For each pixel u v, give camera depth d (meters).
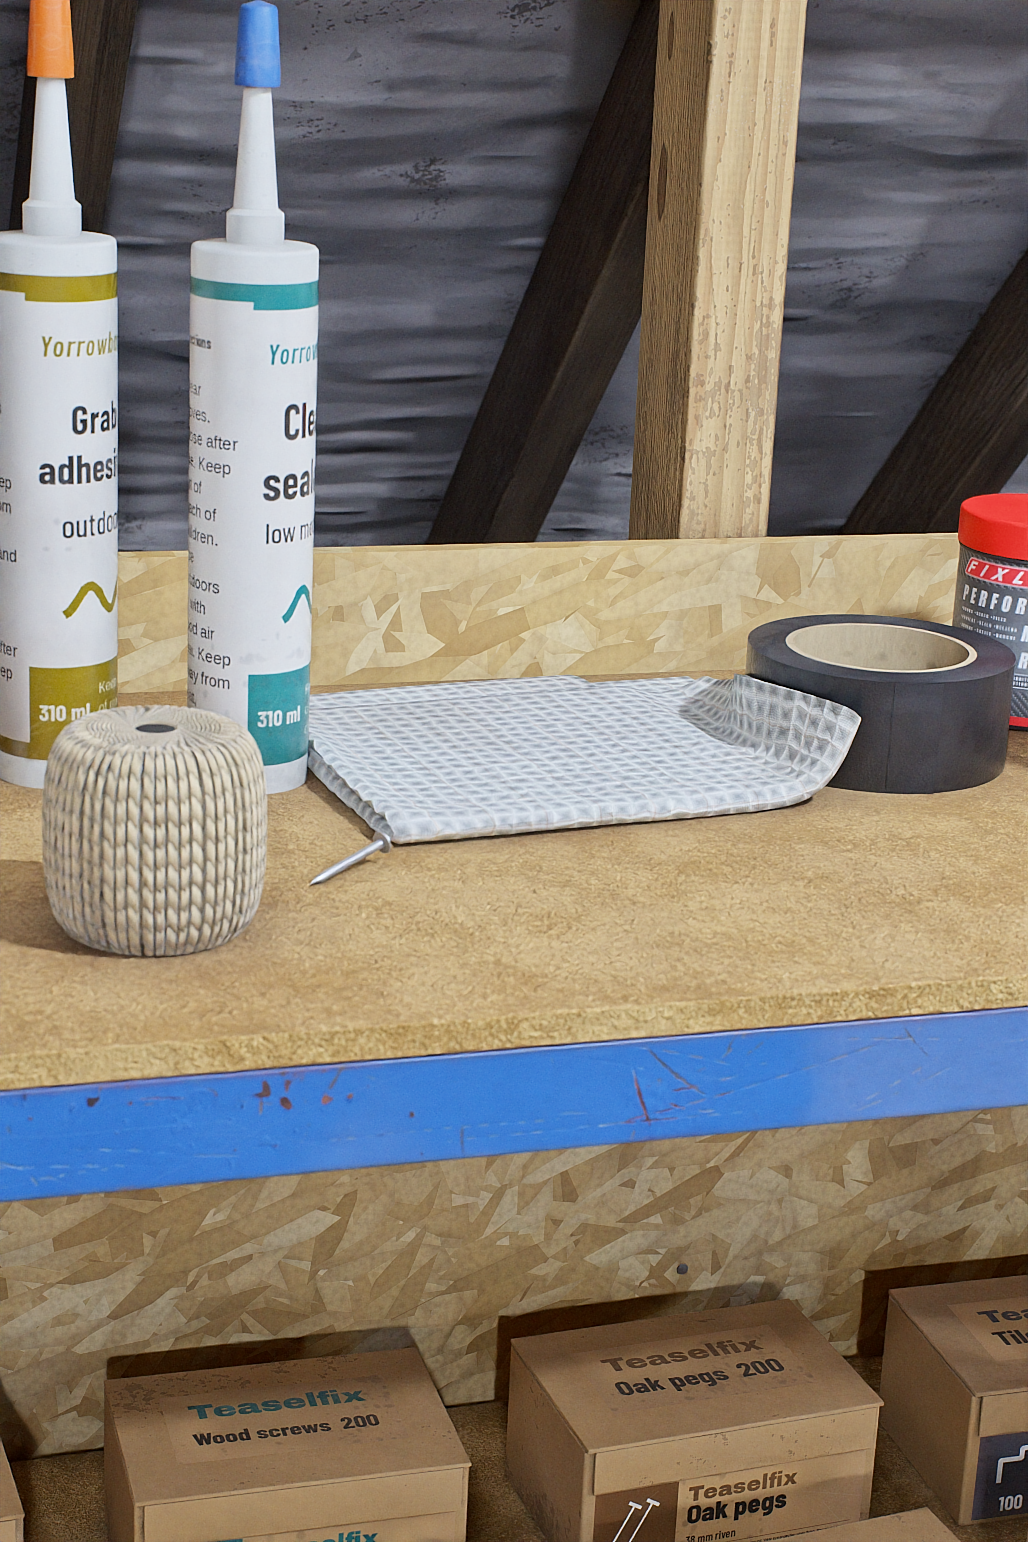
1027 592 1.162
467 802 1.018
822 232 2.008
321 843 0.993
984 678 1.084
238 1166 0.828
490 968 0.878
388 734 1.101
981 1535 1.255
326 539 2.320
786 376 2.190
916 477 2.289
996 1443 1.252
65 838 0.865
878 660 1.166
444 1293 1.333
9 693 1.034
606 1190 1.343
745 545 1.257
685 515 1.257
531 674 1.244
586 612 1.243
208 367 0.998
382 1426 1.185
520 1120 0.854
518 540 2.173
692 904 0.947
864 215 1.998
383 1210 1.308
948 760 1.086
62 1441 1.294
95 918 0.869
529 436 2.029
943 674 1.086
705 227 1.216
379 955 0.885
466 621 1.226
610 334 1.915
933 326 2.163
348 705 1.157
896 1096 0.894
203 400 1.004
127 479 2.177
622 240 1.810
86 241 0.986
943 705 1.077
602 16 1.747
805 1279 1.397
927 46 1.822
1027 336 2.080
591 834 1.017
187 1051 0.811
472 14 1.720
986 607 1.174
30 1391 1.280
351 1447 1.167
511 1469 1.276
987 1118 1.400
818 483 2.373
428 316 2.030
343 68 1.745
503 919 0.923
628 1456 1.183
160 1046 0.808
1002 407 2.126
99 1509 1.243
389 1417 1.192
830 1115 0.889
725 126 1.204
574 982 0.870
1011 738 1.171
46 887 0.888
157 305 1.961
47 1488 1.258
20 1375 1.276
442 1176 1.312
